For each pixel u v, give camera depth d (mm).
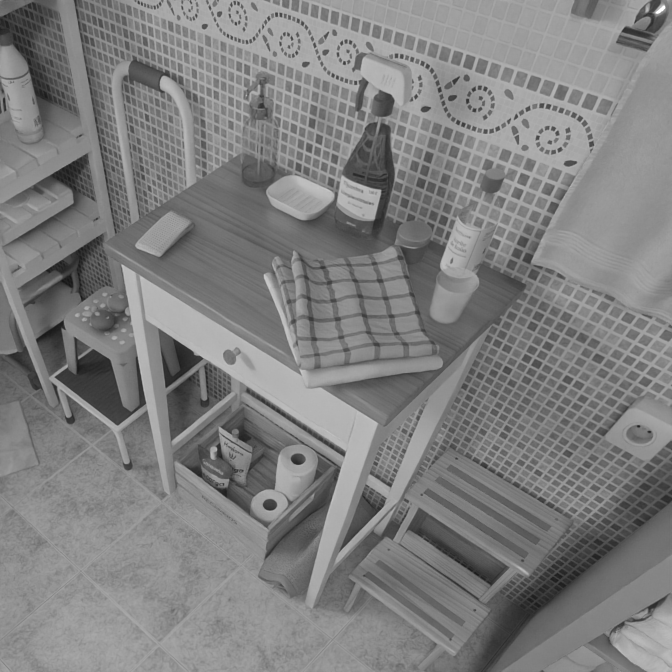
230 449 1652
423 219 1029
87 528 1739
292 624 1560
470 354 1056
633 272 790
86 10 1251
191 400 1948
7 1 1150
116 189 1581
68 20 1258
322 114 1033
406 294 931
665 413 938
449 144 918
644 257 771
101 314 1533
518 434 1186
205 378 1828
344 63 950
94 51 1312
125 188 1551
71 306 2004
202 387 1855
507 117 840
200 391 1964
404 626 1539
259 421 1695
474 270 937
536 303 986
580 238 807
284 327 936
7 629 1602
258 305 968
